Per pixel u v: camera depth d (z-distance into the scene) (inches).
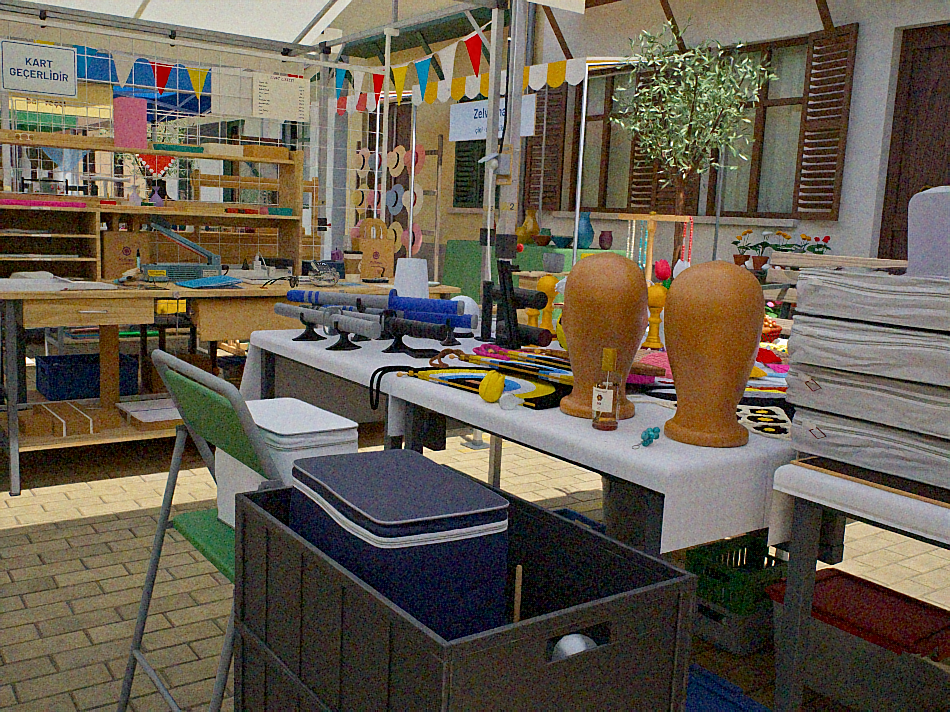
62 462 149.96
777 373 84.41
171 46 215.03
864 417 51.40
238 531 56.92
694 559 95.87
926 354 47.34
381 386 77.02
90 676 83.33
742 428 57.89
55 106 251.95
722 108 215.97
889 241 251.09
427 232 367.31
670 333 56.01
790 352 53.96
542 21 357.95
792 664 54.05
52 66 153.54
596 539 52.80
